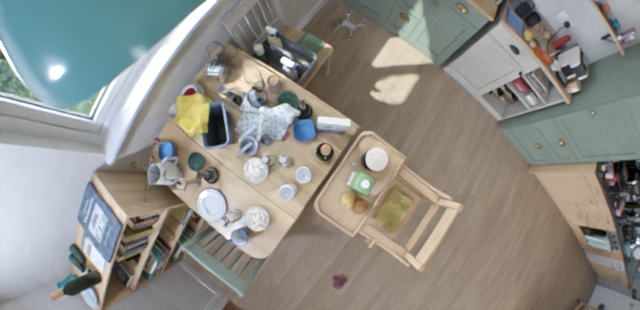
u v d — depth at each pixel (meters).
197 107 0.928
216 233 1.768
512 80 1.337
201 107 0.913
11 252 0.296
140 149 0.995
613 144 0.674
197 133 0.961
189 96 1.010
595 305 1.479
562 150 1.217
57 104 0.087
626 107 0.452
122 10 0.067
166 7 0.082
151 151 1.049
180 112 1.002
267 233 1.034
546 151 1.403
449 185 1.785
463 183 1.786
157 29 0.087
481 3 0.974
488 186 1.785
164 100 0.979
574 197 1.322
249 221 0.982
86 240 0.689
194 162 1.041
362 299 1.745
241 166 1.046
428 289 1.746
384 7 1.564
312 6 1.713
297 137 1.041
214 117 1.034
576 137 0.994
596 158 0.890
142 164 1.071
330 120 0.855
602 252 1.245
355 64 1.827
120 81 0.725
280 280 1.752
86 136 0.667
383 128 1.804
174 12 0.087
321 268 1.758
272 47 1.190
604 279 1.436
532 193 1.780
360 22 1.845
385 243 1.046
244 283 0.954
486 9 0.972
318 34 1.839
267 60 1.313
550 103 1.104
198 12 0.795
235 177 1.044
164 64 0.787
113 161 0.785
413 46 1.819
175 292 1.340
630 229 0.847
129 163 0.958
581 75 0.732
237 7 0.948
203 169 1.045
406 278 1.752
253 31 1.174
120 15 0.068
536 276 1.737
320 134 1.052
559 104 1.056
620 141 0.602
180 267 1.634
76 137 0.612
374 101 1.813
